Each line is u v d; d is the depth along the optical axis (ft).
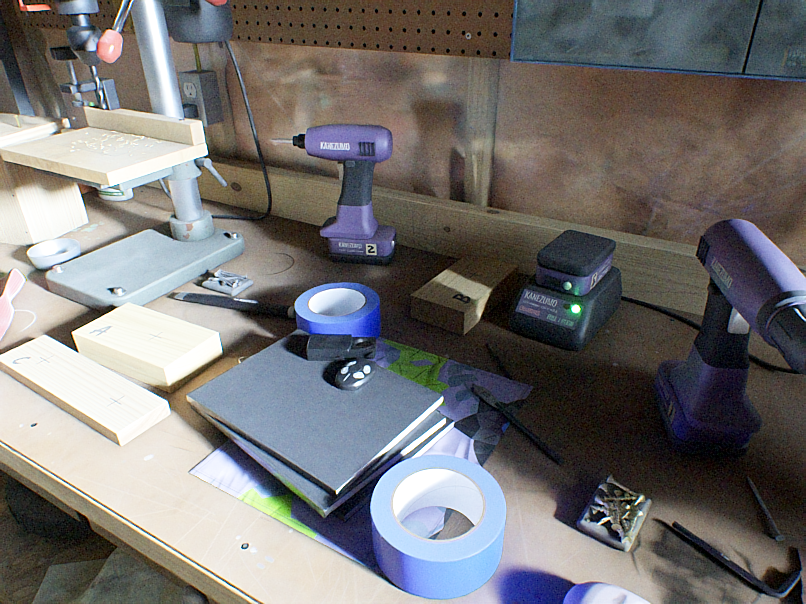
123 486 1.938
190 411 2.260
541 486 1.920
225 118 4.175
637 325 2.756
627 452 2.048
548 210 3.195
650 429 2.147
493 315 2.848
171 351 2.391
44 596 4.031
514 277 3.023
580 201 3.122
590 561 1.679
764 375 2.417
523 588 1.609
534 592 1.598
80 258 3.234
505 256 3.238
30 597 4.032
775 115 2.517
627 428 2.152
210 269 3.282
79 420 2.222
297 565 1.677
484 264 3.046
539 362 2.511
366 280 3.175
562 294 2.597
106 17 4.091
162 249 3.325
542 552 1.706
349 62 3.528
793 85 2.464
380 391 2.152
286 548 1.726
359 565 1.675
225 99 4.134
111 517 1.875
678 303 2.862
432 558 1.504
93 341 2.467
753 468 1.977
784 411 2.224
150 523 1.809
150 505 1.869
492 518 1.610
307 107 3.800
